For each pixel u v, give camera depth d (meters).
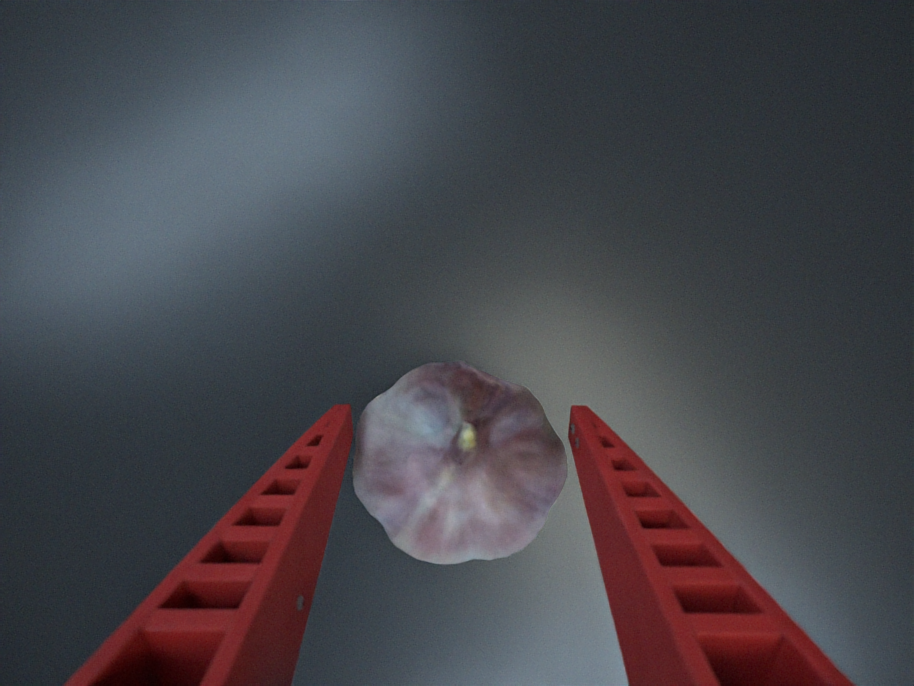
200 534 0.278
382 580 0.278
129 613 0.277
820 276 0.283
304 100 0.286
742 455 0.280
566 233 0.283
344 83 0.286
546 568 0.278
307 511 0.112
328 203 0.284
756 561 0.278
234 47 0.286
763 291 0.282
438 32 0.287
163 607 0.087
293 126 0.285
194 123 0.285
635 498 0.112
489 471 0.141
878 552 0.278
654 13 0.287
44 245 0.283
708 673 0.074
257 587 0.089
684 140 0.285
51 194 0.284
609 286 0.282
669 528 0.111
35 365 0.281
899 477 0.279
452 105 0.285
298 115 0.285
